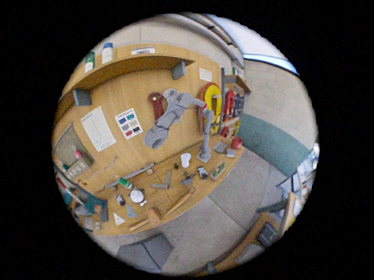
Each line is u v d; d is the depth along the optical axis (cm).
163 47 17.4
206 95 51.0
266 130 109.0
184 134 74.4
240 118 165.5
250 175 113.2
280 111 55.1
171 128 61.8
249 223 37.8
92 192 25.8
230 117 109.7
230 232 39.3
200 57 33.5
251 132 154.1
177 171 62.8
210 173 57.4
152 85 34.3
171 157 78.2
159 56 15.5
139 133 46.8
